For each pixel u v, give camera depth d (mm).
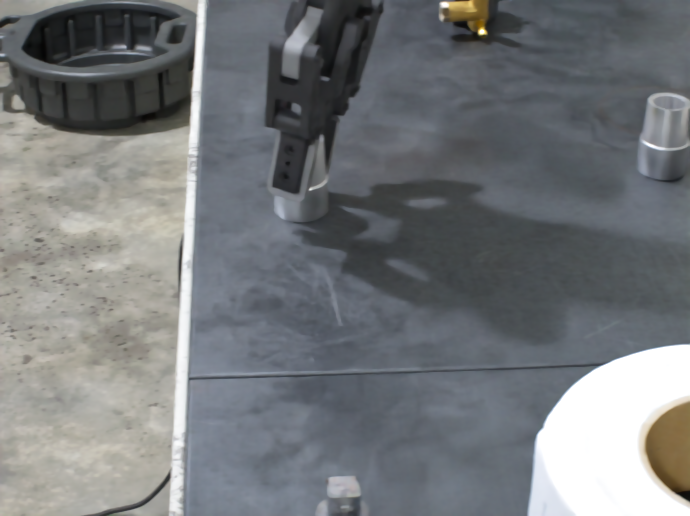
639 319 742
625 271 783
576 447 567
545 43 1053
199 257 795
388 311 749
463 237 813
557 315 746
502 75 1003
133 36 3496
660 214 836
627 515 532
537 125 936
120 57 3494
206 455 649
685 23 1092
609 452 564
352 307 753
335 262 791
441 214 836
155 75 3133
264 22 1085
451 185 866
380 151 903
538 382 696
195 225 828
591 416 584
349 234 816
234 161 892
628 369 612
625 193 858
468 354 716
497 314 747
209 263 790
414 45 1047
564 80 997
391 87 985
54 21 3406
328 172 847
